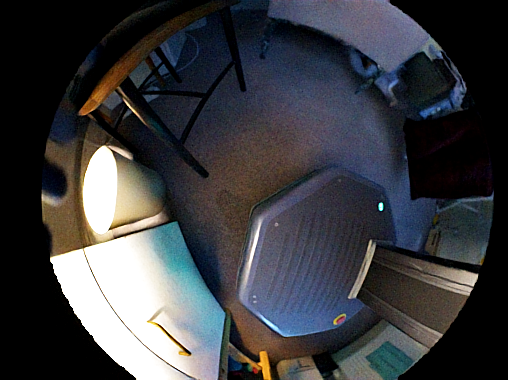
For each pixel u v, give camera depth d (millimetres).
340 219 257
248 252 234
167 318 134
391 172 613
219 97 482
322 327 242
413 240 655
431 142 313
